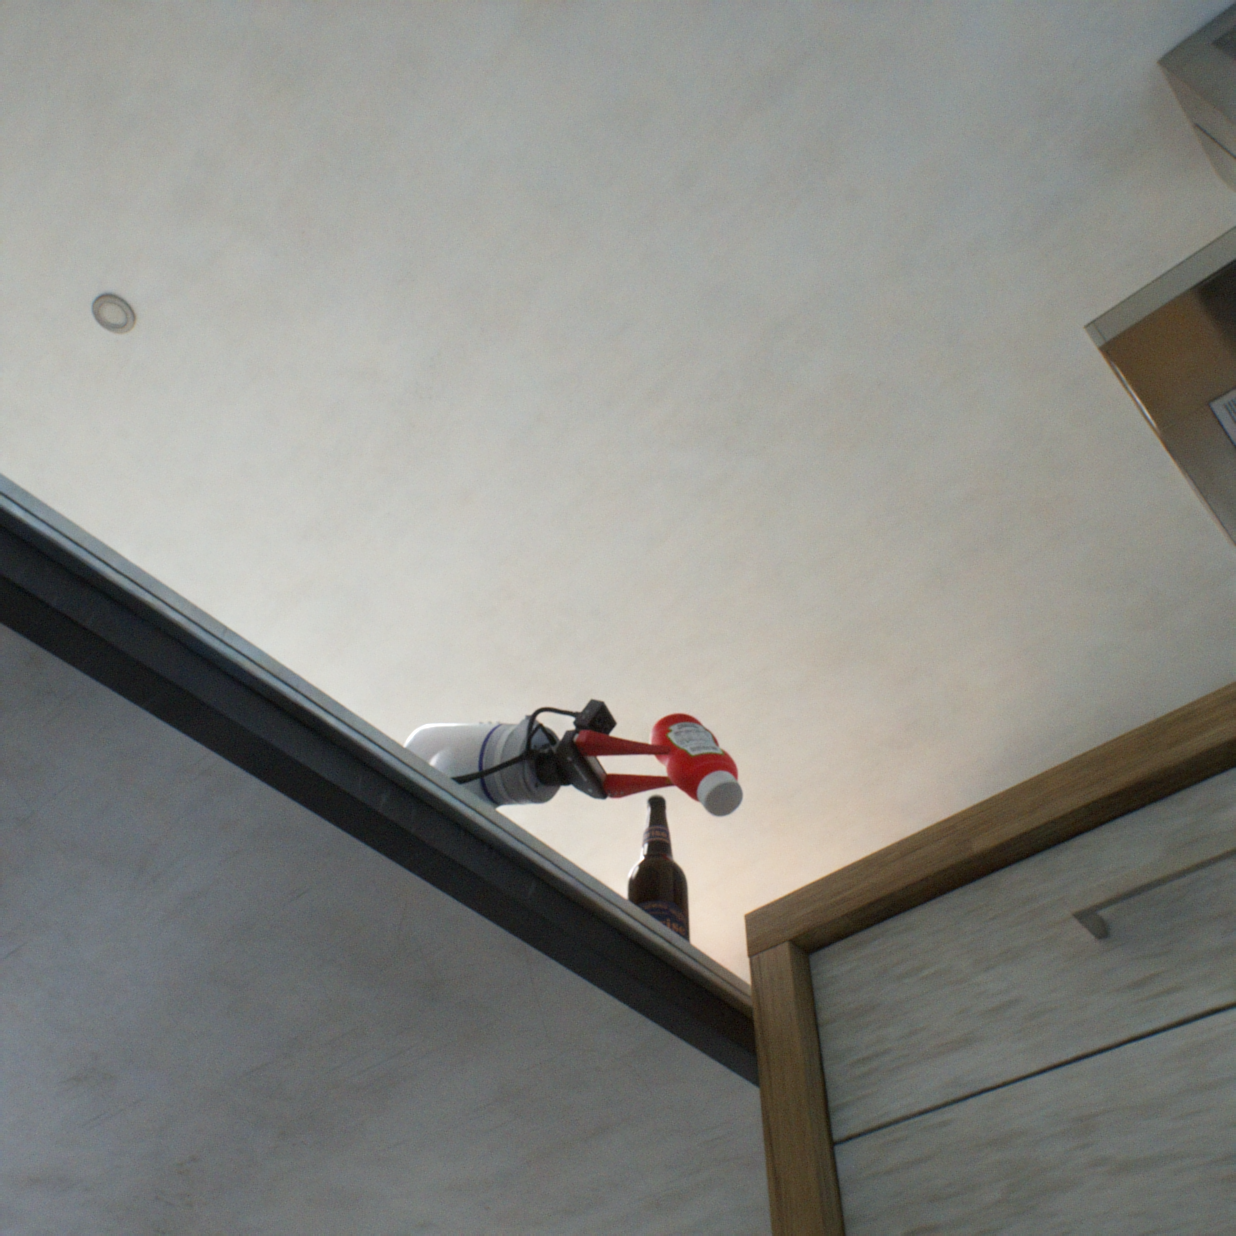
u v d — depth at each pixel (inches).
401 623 114.13
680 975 34.30
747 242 87.76
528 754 50.25
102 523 106.25
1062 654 116.10
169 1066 38.61
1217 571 108.80
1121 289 90.15
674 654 116.61
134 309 92.03
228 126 82.57
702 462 101.05
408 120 82.12
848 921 32.84
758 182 84.76
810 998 32.63
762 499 103.65
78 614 23.81
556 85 80.45
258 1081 39.27
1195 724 28.47
